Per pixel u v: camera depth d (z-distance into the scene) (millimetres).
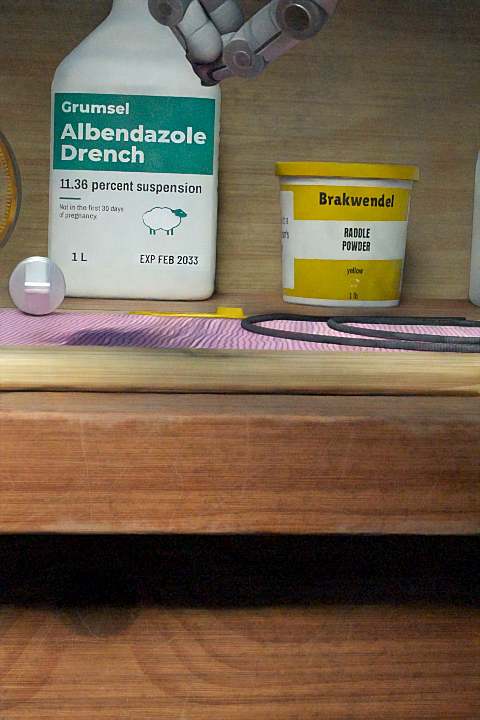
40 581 461
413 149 1040
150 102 891
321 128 1030
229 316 738
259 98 1021
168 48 896
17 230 1009
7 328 643
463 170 1047
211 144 902
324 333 676
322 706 479
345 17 1023
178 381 462
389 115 1035
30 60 997
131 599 466
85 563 463
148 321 709
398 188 906
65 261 903
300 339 630
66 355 459
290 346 606
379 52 1029
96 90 889
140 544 464
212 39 575
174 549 466
